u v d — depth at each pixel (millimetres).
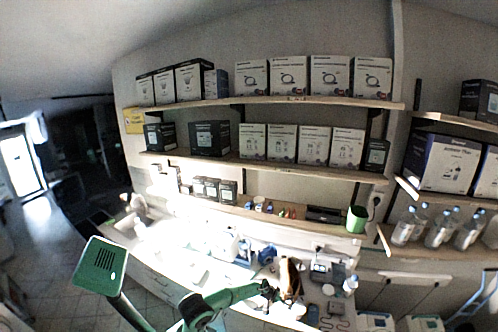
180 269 1091
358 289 1150
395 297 1022
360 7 579
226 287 490
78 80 1620
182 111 1232
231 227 1342
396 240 698
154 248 1199
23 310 812
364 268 1051
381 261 990
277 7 738
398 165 775
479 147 387
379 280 991
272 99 708
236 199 1110
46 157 3915
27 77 935
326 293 854
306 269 1064
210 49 977
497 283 371
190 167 1393
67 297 1300
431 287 849
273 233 1206
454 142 443
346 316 703
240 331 1026
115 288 301
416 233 676
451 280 752
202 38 967
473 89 372
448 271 755
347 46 688
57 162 4383
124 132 1635
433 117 456
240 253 1223
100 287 283
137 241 1331
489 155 358
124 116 1543
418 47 530
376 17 567
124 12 643
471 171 428
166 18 809
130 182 4587
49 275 1489
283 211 986
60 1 371
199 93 895
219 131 932
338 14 639
